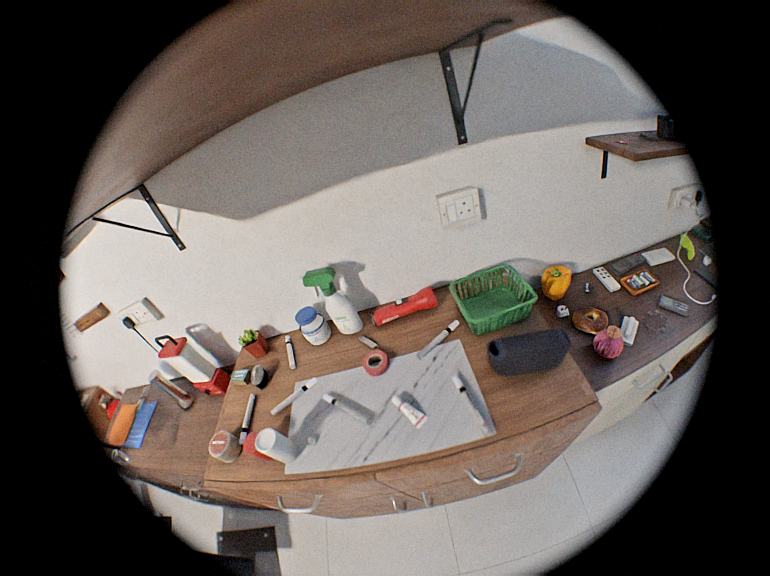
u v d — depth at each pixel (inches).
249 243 23.71
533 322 22.53
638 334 21.66
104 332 28.00
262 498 20.40
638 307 23.88
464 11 6.46
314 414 21.73
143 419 29.82
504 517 33.36
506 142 20.53
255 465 18.95
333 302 25.36
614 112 18.47
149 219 20.17
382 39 8.72
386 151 20.24
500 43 15.13
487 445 16.13
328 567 32.47
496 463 18.51
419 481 18.48
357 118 18.33
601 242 28.82
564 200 24.64
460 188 22.87
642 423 34.82
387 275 28.17
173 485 29.09
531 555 26.57
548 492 33.90
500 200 24.08
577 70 16.16
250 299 27.89
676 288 23.09
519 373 18.78
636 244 29.81
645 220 27.28
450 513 36.68
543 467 27.90
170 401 31.81
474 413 17.50
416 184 22.31
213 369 29.58
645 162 21.92
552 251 28.81
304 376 25.54
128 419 30.21
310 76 11.97
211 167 18.73
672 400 34.33
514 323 23.15
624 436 34.97
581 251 29.36
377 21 6.20
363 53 10.53
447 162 21.33
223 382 30.38
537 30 14.14
